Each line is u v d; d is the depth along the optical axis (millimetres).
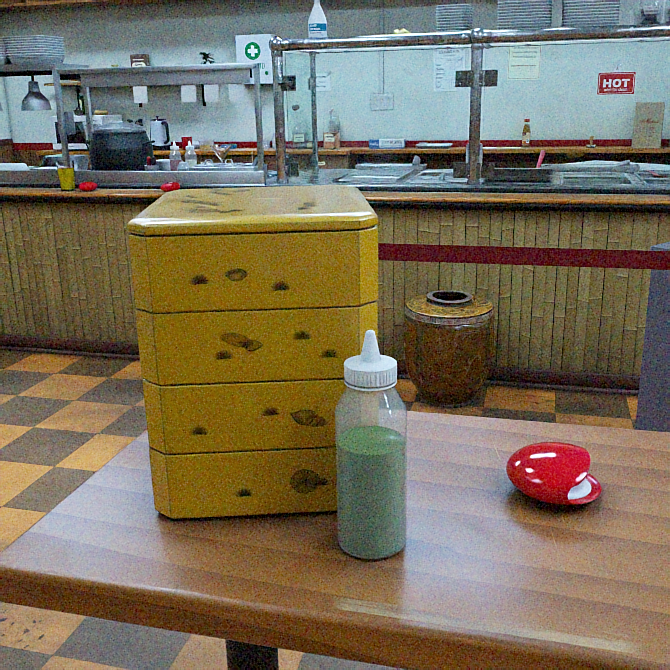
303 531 720
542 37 3338
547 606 609
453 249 2094
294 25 5515
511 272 3497
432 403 3416
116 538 716
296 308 687
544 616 597
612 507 750
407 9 5291
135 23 5807
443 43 3456
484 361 3292
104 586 652
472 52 3433
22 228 4084
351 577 650
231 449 720
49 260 4100
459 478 812
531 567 659
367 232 675
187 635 2004
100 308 4105
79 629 2036
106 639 1995
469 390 3339
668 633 576
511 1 3389
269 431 717
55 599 670
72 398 3603
